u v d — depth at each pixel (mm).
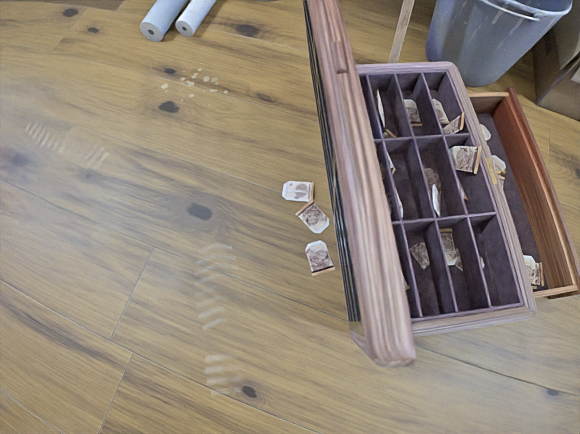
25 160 676
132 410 505
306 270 578
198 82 730
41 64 778
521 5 466
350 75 242
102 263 592
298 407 503
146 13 822
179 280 578
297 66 737
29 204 639
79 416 501
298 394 510
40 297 572
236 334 544
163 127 690
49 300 570
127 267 588
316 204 620
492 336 528
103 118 705
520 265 428
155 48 773
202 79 732
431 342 530
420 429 484
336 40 256
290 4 813
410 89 590
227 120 691
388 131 563
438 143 517
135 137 684
